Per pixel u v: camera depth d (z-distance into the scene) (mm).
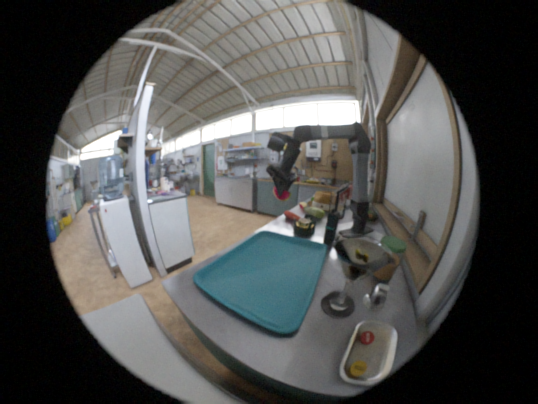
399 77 267
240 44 1631
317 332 171
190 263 1565
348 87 2166
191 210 3671
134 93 2622
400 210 560
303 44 1453
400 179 601
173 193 1500
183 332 666
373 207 983
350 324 170
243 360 123
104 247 1331
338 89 2396
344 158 2619
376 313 173
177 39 1142
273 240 525
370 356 83
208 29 1146
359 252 192
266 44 1603
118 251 814
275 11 760
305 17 810
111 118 3132
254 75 2573
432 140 228
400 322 120
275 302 251
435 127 187
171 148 6936
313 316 210
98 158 4249
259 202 3431
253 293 276
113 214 783
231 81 2681
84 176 3567
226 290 279
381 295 182
